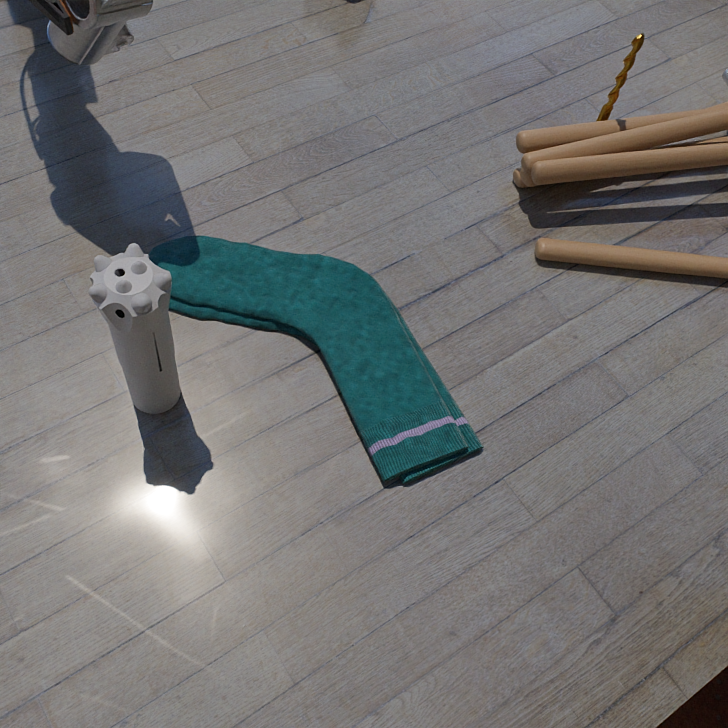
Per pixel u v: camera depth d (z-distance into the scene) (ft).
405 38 2.939
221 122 2.622
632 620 1.895
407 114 2.728
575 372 2.246
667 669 1.843
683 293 2.434
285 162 2.557
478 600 1.884
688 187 2.676
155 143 2.545
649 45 3.060
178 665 1.746
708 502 2.075
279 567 1.879
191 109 2.640
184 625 1.790
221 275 2.242
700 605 1.930
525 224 2.518
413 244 2.431
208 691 1.724
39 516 1.886
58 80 2.650
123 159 2.496
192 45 2.805
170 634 1.777
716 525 2.044
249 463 2.008
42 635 1.750
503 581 1.914
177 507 1.930
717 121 2.521
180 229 2.374
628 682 1.820
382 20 2.981
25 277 2.232
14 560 1.828
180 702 1.708
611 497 2.056
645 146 2.504
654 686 1.820
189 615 1.802
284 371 2.156
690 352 2.321
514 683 1.794
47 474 1.942
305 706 1.727
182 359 2.145
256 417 2.076
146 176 2.469
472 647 1.826
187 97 2.667
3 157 2.453
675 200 2.638
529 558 1.950
